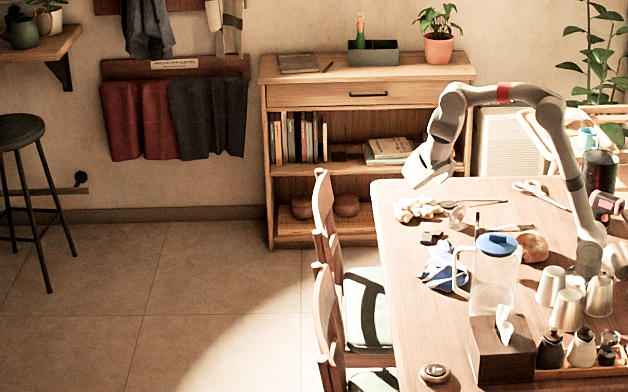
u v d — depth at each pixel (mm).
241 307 3289
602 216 2162
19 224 3901
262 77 3290
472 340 1774
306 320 3204
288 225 3650
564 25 3502
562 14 3480
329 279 2072
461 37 3526
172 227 3860
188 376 2922
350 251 3639
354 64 3376
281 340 3097
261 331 3148
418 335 1899
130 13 3256
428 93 3323
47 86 3602
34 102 3634
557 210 2394
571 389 1711
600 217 2165
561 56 3565
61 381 2897
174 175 3804
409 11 3475
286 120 3478
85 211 3873
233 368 2958
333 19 3488
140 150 3662
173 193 3845
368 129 3702
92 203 3864
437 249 2182
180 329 3168
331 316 2105
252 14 3474
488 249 1840
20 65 3555
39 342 3100
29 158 3756
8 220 3586
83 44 3520
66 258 3636
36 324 3202
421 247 2236
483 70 3593
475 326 1783
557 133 1914
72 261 3613
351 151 3638
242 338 3112
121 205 3870
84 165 3776
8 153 3743
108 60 3538
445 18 3246
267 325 3181
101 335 3138
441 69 3329
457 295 2034
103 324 3201
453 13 3479
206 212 3881
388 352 2335
